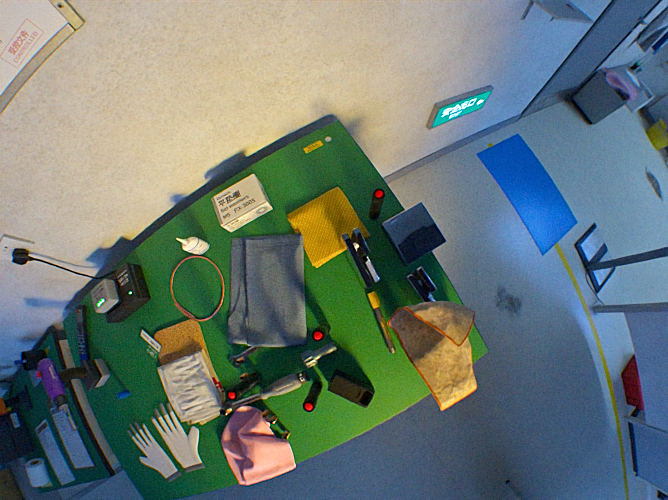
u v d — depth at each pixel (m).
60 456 0.422
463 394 0.404
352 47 0.436
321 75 0.478
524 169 1.390
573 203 1.357
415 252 0.509
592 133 1.474
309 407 0.374
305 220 0.548
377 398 0.496
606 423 1.086
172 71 0.282
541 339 1.219
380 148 0.961
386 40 0.451
